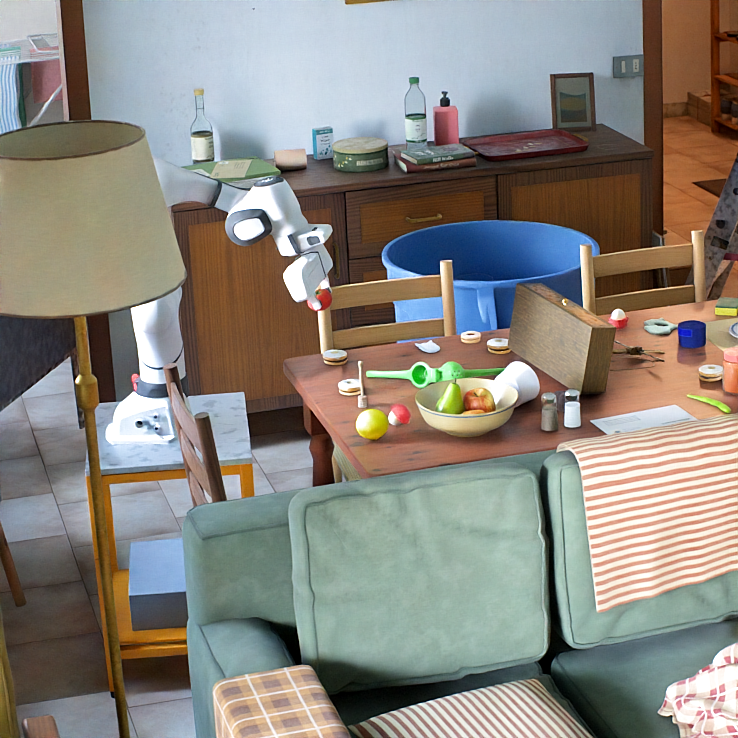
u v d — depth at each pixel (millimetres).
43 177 3243
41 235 3260
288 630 3840
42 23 8548
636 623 3857
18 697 4738
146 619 4724
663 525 3806
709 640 3930
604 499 3765
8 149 3472
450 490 3701
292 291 4445
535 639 3790
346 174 6062
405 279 5037
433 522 3692
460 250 5776
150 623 4729
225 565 3758
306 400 4552
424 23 6329
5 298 3302
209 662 3694
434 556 3706
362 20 6268
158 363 4612
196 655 3785
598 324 4393
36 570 5436
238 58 6195
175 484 5985
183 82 6171
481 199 6092
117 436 4673
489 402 4263
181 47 6132
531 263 5763
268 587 3799
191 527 3798
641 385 4485
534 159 6141
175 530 5658
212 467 4100
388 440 4239
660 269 6370
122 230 3294
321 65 6279
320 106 6324
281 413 6522
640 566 3806
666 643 3933
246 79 6225
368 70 6329
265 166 6038
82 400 3522
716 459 3818
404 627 3700
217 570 3759
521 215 6147
